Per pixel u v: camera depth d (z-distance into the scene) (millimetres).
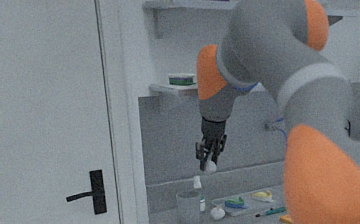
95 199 1498
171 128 1587
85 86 1377
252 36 859
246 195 1779
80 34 1326
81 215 1490
